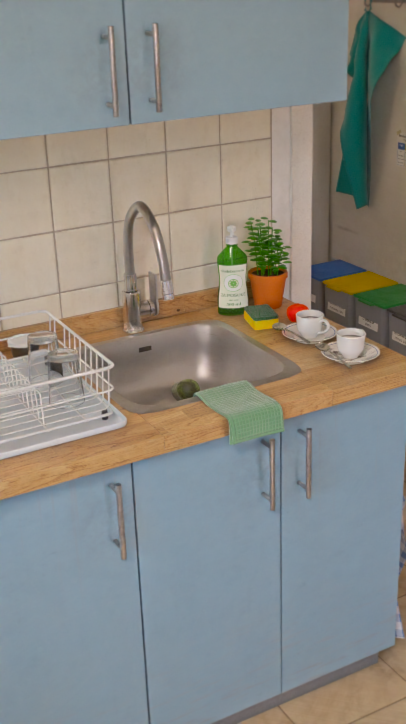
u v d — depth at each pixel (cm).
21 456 180.3
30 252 226.7
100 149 226.8
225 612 214.7
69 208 227.8
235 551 210.2
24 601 187.7
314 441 210.9
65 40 182.2
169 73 194.5
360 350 215.6
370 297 405.9
